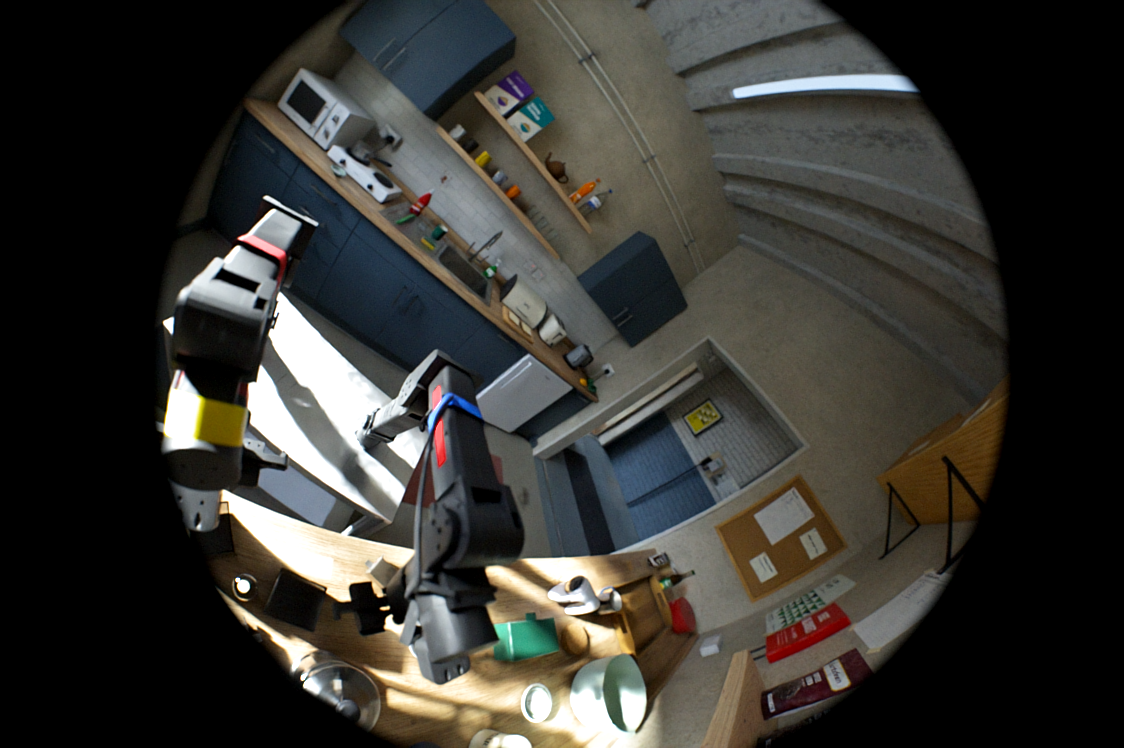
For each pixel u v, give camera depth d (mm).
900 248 749
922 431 758
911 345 940
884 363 1073
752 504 1248
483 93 1156
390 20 527
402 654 249
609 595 688
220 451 74
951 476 302
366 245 1109
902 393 925
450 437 235
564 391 2210
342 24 433
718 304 2195
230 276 94
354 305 1284
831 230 1168
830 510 947
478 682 294
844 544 795
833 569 768
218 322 79
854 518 837
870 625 258
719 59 924
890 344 1081
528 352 1903
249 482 134
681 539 1375
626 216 1986
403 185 1373
